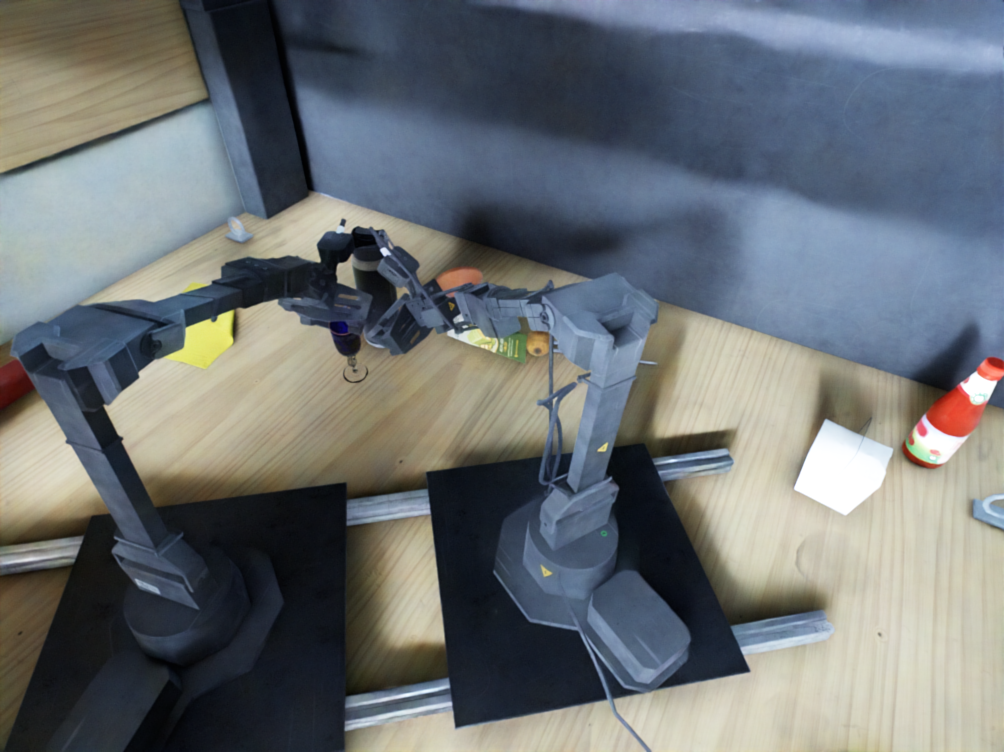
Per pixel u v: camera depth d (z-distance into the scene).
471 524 0.889
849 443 0.928
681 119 1.116
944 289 1.068
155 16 1.256
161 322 0.562
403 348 0.875
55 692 0.709
